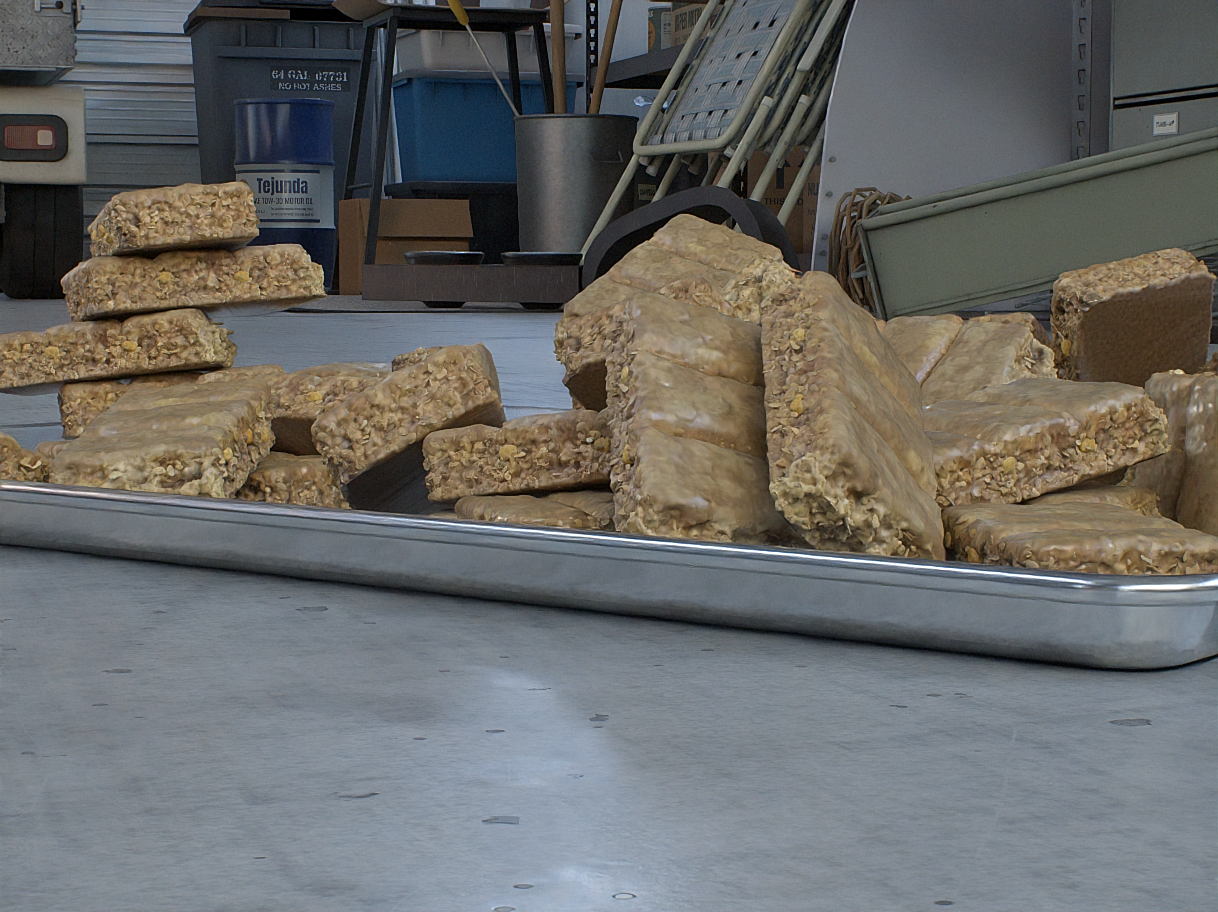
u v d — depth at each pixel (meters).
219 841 0.328
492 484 0.614
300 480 0.709
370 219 6.937
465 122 8.146
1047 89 4.833
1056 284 0.732
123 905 0.295
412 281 4.624
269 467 0.705
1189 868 0.314
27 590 0.585
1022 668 0.473
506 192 8.175
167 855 0.320
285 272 0.830
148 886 0.304
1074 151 3.588
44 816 0.343
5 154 6.233
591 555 0.528
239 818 0.342
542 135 6.453
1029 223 3.202
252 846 0.325
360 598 0.572
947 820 0.342
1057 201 3.186
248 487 0.706
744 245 0.867
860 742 0.398
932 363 0.718
